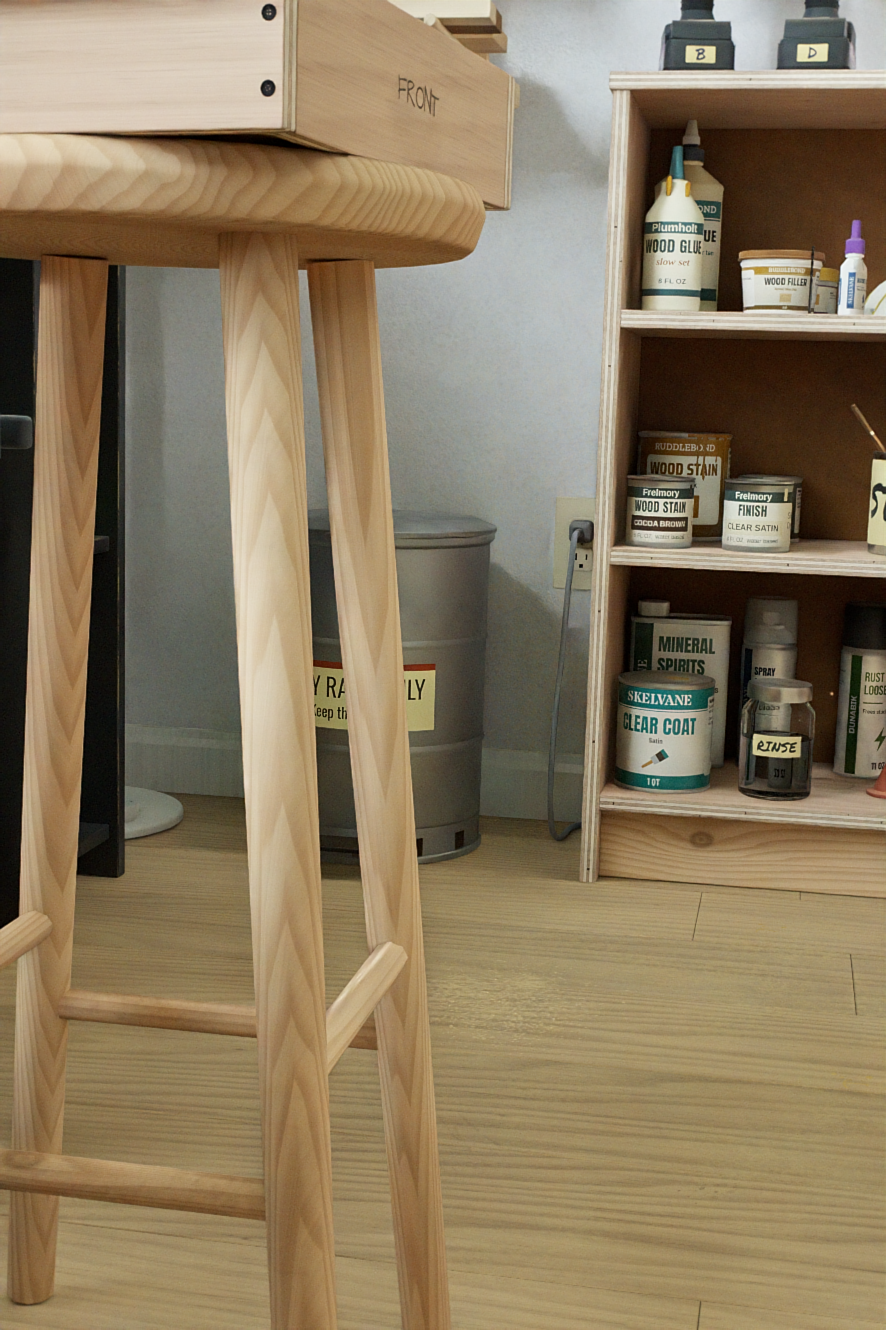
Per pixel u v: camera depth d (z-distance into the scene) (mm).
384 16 721
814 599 2133
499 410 2198
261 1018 744
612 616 1977
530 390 2187
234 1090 1355
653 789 1963
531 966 1671
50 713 937
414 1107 952
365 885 930
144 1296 1045
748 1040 1494
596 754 1942
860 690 2059
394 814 916
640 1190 1205
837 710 2097
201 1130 1280
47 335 890
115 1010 979
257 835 737
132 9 651
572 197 2144
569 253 2154
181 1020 971
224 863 2000
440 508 2230
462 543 1985
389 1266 1090
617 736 1999
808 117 1975
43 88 667
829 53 1848
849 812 1901
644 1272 1092
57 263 879
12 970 1616
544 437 2192
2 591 1676
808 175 2064
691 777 1966
